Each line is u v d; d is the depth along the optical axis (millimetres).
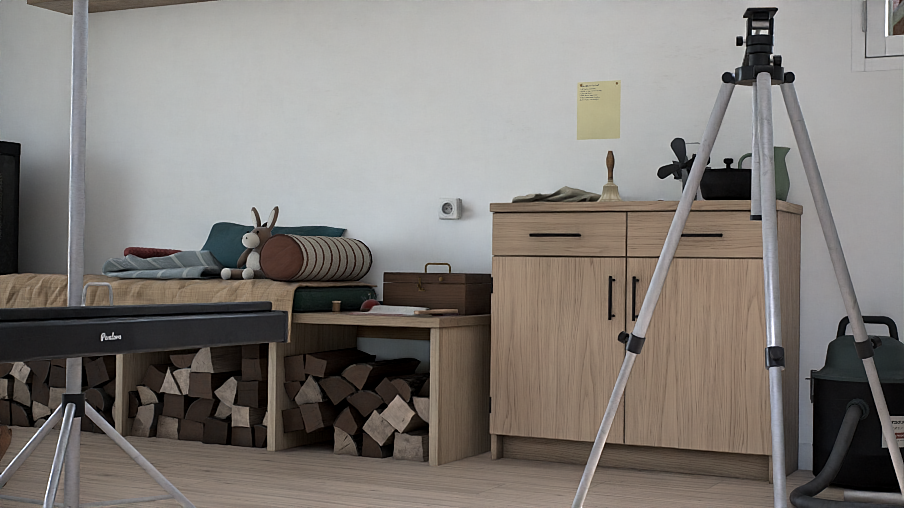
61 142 5296
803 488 3333
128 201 5132
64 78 5295
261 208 4845
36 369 4649
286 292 4095
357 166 4661
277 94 4822
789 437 3808
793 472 3865
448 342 3950
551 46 4330
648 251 3803
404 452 3991
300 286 4146
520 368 3980
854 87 3886
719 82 4071
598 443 2604
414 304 4200
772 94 3995
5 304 4620
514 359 3989
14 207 5174
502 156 4403
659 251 3788
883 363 3551
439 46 4520
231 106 4916
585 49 4275
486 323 4170
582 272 3894
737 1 4050
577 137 4281
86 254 5225
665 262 2521
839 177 3900
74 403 2205
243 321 2528
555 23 4325
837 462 3364
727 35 4062
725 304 3697
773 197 2262
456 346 3999
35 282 4572
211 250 4696
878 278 3844
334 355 4238
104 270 4483
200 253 4314
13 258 5171
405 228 4567
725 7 4067
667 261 2521
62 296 4508
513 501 3314
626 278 3841
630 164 4198
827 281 3911
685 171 3947
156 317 2302
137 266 4444
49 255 5314
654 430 3785
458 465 3909
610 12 4238
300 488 3463
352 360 4249
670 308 3770
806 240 3941
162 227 5053
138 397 4460
